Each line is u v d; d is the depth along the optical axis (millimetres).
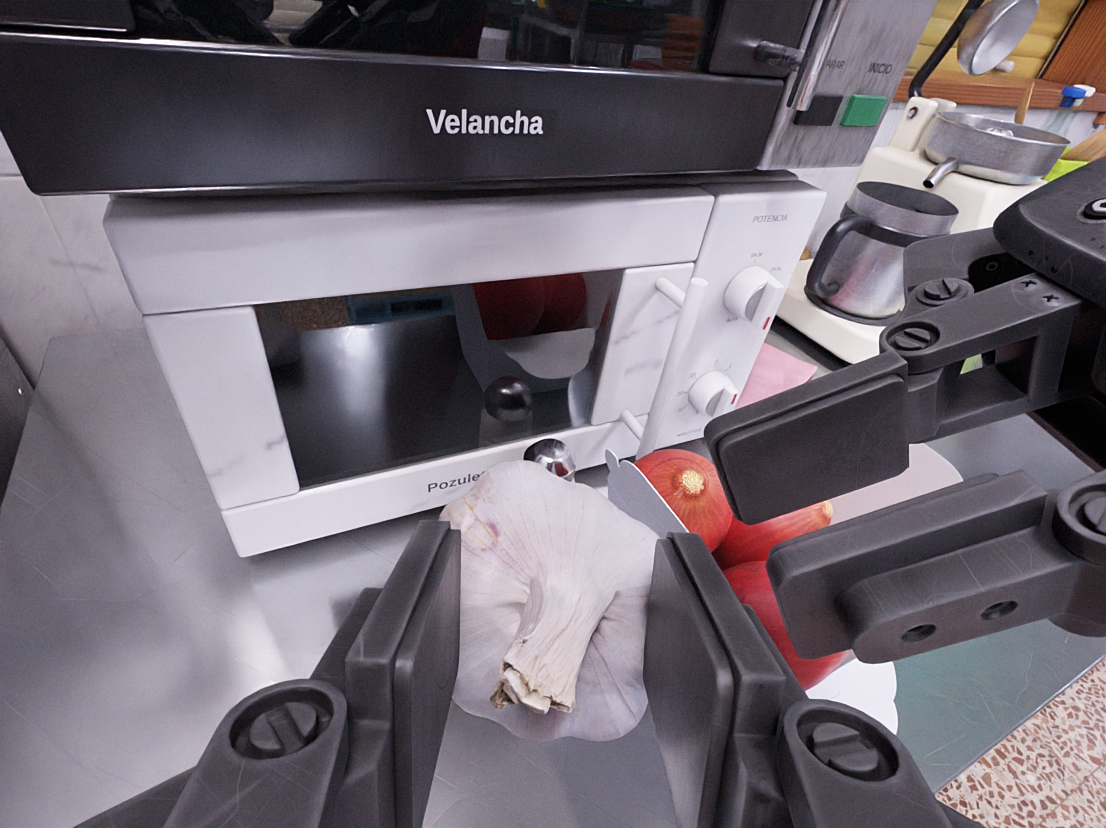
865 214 663
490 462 444
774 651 79
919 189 731
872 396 107
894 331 117
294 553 422
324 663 71
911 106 754
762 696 62
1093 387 115
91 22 182
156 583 390
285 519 388
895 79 368
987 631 89
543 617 84
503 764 331
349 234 284
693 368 481
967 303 112
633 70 281
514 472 121
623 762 340
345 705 57
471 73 245
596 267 366
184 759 313
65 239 570
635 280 388
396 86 235
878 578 88
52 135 194
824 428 111
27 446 469
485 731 344
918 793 51
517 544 107
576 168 298
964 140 675
